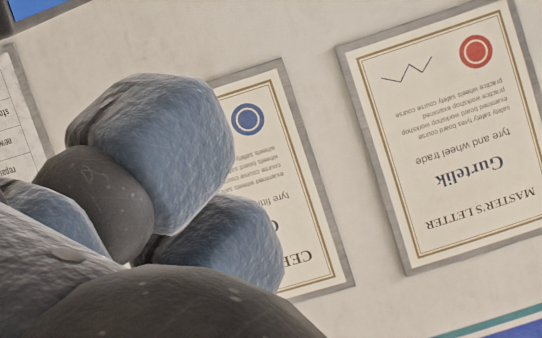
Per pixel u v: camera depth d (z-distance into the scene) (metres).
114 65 1.683
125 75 1.680
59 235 0.060
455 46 1.544
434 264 1.588
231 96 1.632
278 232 1.639
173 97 0.103
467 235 1.570
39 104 1.719
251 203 0.113
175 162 0.101
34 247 0.055
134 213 0.097
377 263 1.622
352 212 1.622
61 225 0.090
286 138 1.619
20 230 0.058
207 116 0.104
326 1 1.595
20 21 0.848
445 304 1.603
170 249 0.109
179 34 1.653
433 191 1.575
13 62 1.707
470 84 1.545
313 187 1.618
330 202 1.628
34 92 1.719
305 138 1.613
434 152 1.569
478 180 1.557
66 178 0.097
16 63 1.706
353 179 1.616
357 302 1.636
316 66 1.610
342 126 1.611
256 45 1.627
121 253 0.097
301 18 1.607
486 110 1.543
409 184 1.583
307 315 1.658
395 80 1.571
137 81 0.109
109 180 0.097
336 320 1.647
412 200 1.585
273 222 1.639
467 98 1.548
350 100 1.603
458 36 1.541
